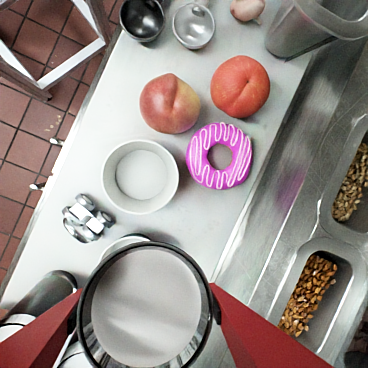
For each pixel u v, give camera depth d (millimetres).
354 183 380
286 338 94
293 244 337
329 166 336
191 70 405
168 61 399
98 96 388
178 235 422
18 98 1199
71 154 389
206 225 428
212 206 427
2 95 1188
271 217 367
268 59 422
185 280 147
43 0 1184
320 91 386
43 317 110
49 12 1191
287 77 429
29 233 401
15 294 392
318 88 395
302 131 386
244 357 89
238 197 432
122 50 388
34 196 1241
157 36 370
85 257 403
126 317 137
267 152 434
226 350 335
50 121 1227
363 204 378
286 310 364
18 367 78
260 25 416
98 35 1121
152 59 396
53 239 394
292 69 429
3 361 81
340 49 383
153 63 396
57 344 101
